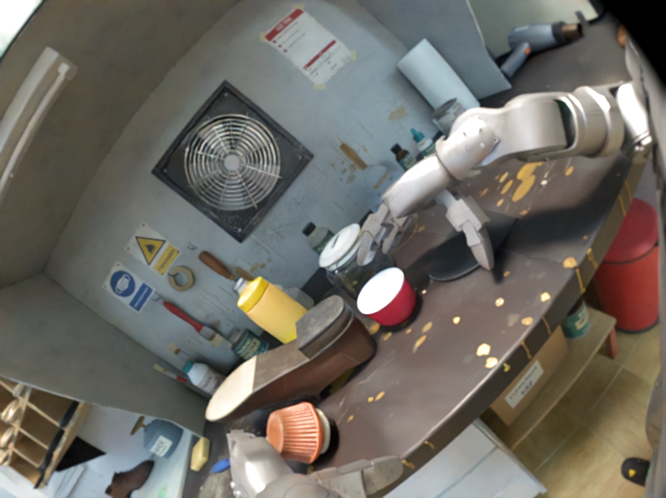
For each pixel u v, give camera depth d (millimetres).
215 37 560
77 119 434
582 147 152
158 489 702
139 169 653
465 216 251
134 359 741
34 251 595
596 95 127
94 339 679
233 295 793
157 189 676
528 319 216
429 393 265
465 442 306
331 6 553
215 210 711
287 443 295
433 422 240
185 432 836
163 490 665
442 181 246
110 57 379
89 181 640
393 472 208
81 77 358
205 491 493
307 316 395
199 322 809
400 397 292
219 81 603
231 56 584
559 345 608
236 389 413
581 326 595
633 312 537
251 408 384
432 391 263
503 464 346
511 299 244
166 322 797
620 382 559
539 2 344
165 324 799
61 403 685
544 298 211
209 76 596
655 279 439
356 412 332
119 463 1061
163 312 786
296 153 685
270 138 700
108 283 737
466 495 360
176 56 548
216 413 409
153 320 791
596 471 490
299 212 737
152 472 852
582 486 501
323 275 730
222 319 813
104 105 476
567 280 199
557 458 622
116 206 675
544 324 210
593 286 799
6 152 296
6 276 529
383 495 258
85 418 955
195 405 775
